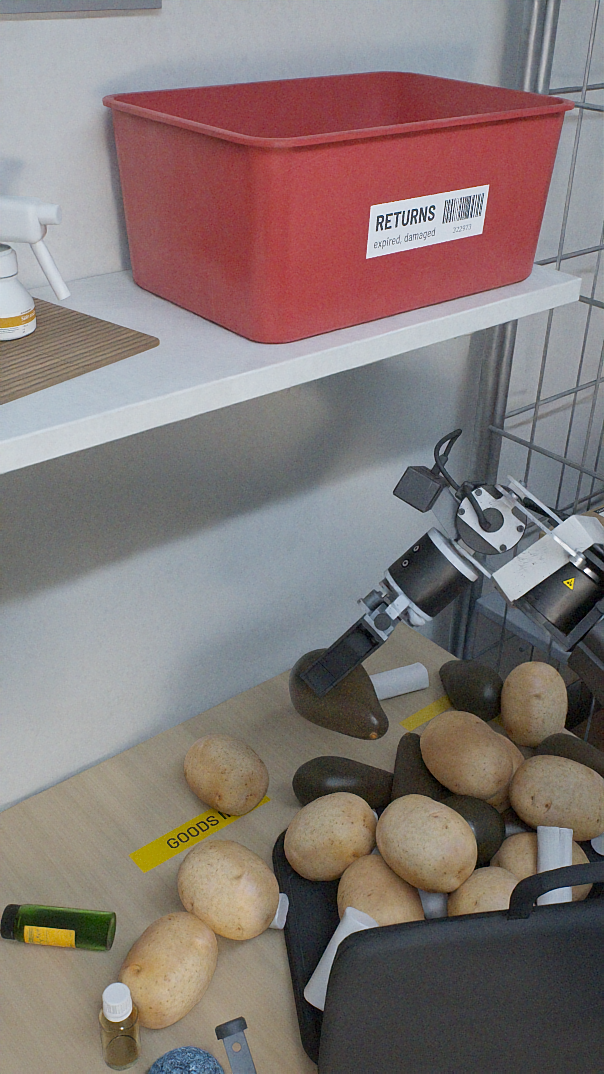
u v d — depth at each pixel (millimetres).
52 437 660
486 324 896
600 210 1371
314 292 783
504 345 1254
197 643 1210
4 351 758
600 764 1080
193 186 777
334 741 1210
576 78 1235
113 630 1117
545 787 978
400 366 1242
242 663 1277
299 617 1312
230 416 1100
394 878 939
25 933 947
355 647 836
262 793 1085
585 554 800
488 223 872
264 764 1106
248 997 923
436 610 860
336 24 985
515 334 1251
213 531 1153
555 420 1507
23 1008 908
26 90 822
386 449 1288
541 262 1240
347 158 744
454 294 886
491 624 1626
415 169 791
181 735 1212
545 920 684
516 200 882
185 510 1113
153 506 1082
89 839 1074
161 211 824
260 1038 890
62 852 1058
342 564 1325
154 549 1107
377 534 1346
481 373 1264
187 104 887
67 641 1082
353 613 1382
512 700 1179
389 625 792
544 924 683
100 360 748
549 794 975
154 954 874
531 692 1167
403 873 918
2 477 952
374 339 813
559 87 1222
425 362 1268
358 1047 759
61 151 861
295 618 1308
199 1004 916
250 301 774
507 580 821
